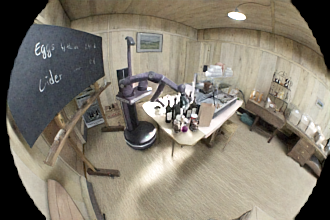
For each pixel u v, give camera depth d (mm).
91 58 1082
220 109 1313
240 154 1521
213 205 824
